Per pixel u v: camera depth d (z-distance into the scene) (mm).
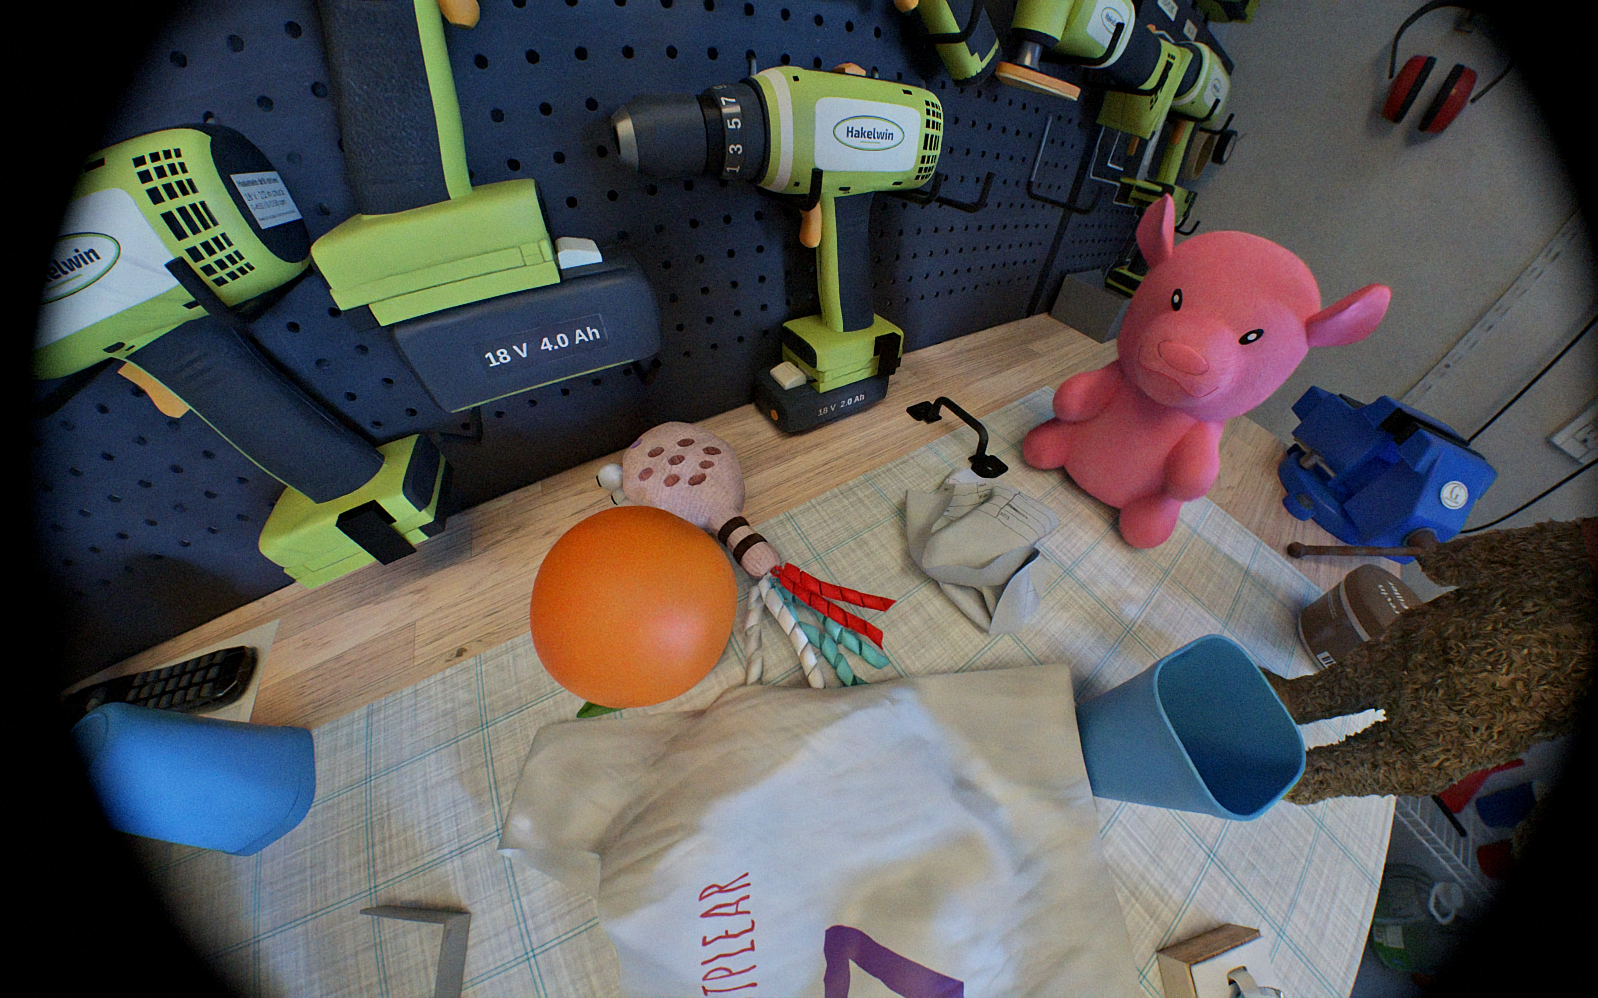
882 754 154
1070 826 154
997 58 223
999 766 173
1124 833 153
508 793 153
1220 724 133
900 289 398
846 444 350
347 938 93
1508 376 296
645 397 313
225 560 167
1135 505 267
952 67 228
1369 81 315
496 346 159
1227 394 192
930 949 113
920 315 443
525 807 140
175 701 121
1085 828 152
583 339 183
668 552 154
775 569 226
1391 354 432
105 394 90
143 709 76
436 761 155
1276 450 394
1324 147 405
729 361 339
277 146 100
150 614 141
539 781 150
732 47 184
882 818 143
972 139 315
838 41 209
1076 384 262
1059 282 577
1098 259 603
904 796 146
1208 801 93
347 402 180
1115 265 657
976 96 286
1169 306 194
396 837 127
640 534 154
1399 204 353
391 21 79
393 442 199
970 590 247
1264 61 413
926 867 138
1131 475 263
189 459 131
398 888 113
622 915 102
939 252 392
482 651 201
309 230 126
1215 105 339
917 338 468
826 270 281
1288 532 300
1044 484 326
